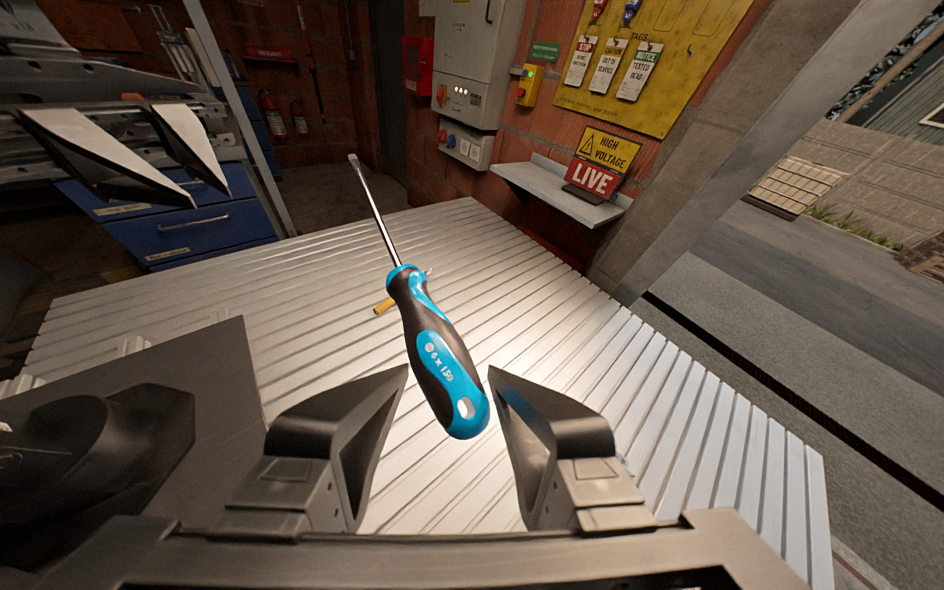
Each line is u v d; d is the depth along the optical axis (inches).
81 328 16.22
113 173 5.47
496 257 30.74
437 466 14.53
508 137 48.07
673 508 14.54
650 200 32.69
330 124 104.59
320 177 104.16
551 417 2.76
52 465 8.22
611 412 18.68
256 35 73.78
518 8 34.57
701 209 21.18
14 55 4.33
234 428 12.86
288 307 20.77
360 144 115.03
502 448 15.81
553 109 38.86
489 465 15.38
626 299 30.52
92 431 9.27
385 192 102.19
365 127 102.36
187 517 10.09
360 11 72.42
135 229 32.20
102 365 13.68
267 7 71.18
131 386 13.23
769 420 20.27
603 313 26.69
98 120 5.18
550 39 34.64
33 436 8.15
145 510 9.95
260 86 82.44
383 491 13.55
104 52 58.27
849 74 12.96
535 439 3.91
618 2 26.77
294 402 15.63
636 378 21.29
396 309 22.66
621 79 29.79
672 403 20.51
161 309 18.63
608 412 18.64
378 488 13.27
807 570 13.23
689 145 27.14
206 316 18.80
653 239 34.32
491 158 53.98
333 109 101.52
